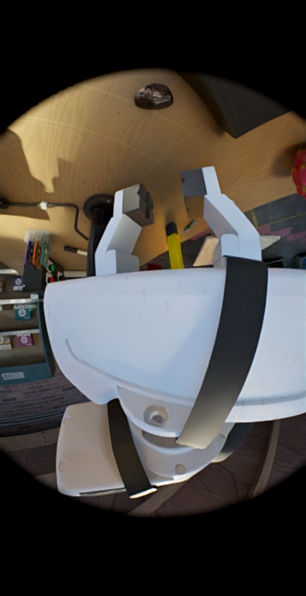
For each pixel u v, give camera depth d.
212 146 0.085
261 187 0.138
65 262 0.406
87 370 0.055
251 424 0.065
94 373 0.053
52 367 0.853
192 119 0.051
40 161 0.058
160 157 0.107
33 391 0.686
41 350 0.892
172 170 0.131
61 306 0.054
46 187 0.100
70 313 0.051
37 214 0.140
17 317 0.727
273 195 0.147
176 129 0.066
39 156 0.051
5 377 0.422
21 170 0.051
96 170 0.109
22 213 0.117
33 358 0.803
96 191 0.148
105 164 0.103
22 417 0.445
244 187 0.149
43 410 0.673
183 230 0.323
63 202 0.144
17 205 0.093
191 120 0.053
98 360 0.053
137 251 0.443
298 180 0.061
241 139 0.064
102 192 0.154
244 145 0.071
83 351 0.058
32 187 0.085
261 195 0.158
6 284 0.695
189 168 0.126
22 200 0.094
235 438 0.055
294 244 2.040
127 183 0.147
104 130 0.056
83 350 0.057
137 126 0.059
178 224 0.291
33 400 0.642
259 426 0.625
